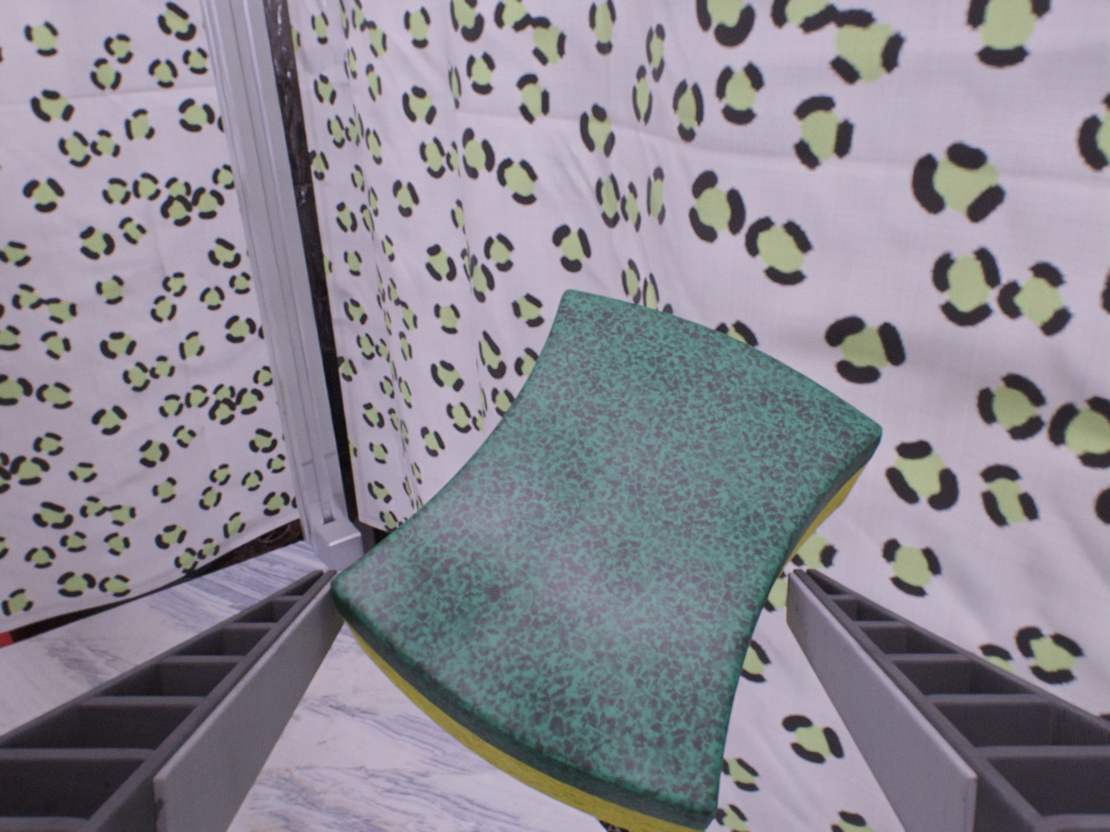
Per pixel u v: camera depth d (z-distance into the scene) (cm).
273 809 46.0
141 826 8.3
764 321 26.3
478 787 46.9
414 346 51.8
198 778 9.3
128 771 8.8
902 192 22.7
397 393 56.4
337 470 65.8
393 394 63.4
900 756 10.2
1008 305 21.7
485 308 40.9
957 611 25.5
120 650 58.1
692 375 16.7
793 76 23.2
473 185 38.6
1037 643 23.8
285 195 56.6
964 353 23.0
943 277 22.7
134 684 10.9
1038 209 20.5
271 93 54.0
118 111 54.4
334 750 49.6
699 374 16.7
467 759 48.7
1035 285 21.0
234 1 51.7
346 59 53.4
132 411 59.6
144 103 55.4
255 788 47.3
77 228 54.0
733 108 24.7
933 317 23.3
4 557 58.6
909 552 26.1
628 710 12.9
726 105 24.8
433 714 14.7
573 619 13.7
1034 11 19.3
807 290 25.2
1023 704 10.0
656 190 29.6
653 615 13.8
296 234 57.9
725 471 15.4
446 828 44.6
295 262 58.5
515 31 34.3
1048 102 19.7
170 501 63.4
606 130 32.7
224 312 63.1
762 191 24.9
